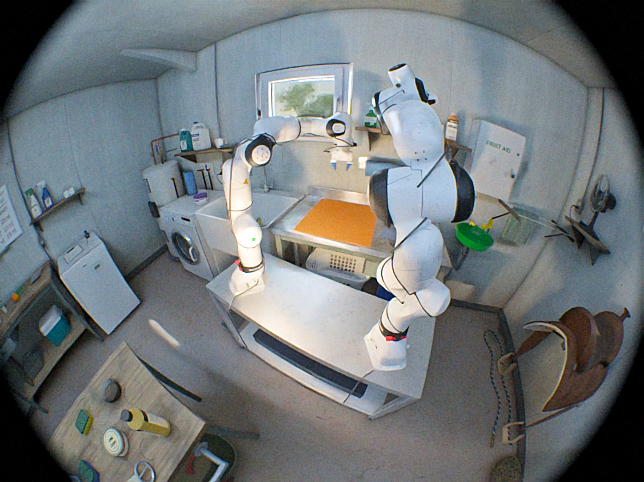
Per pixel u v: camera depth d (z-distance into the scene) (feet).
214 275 6.166
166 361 3.790
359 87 3.451
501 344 3.951
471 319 4.970
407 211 1.072
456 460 1.764
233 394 3.462
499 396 2.682
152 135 5.687
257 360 4.284
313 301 3.023
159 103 5.279
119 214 5.241
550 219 2.836
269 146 2.114
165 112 5.441
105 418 0.790
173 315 5.089
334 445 2.621
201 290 6.099
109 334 3.865
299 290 3.211
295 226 3.915
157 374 2.151
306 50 3.247
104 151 3.947
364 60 3.047
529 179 2.788
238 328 5.017
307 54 3.304
